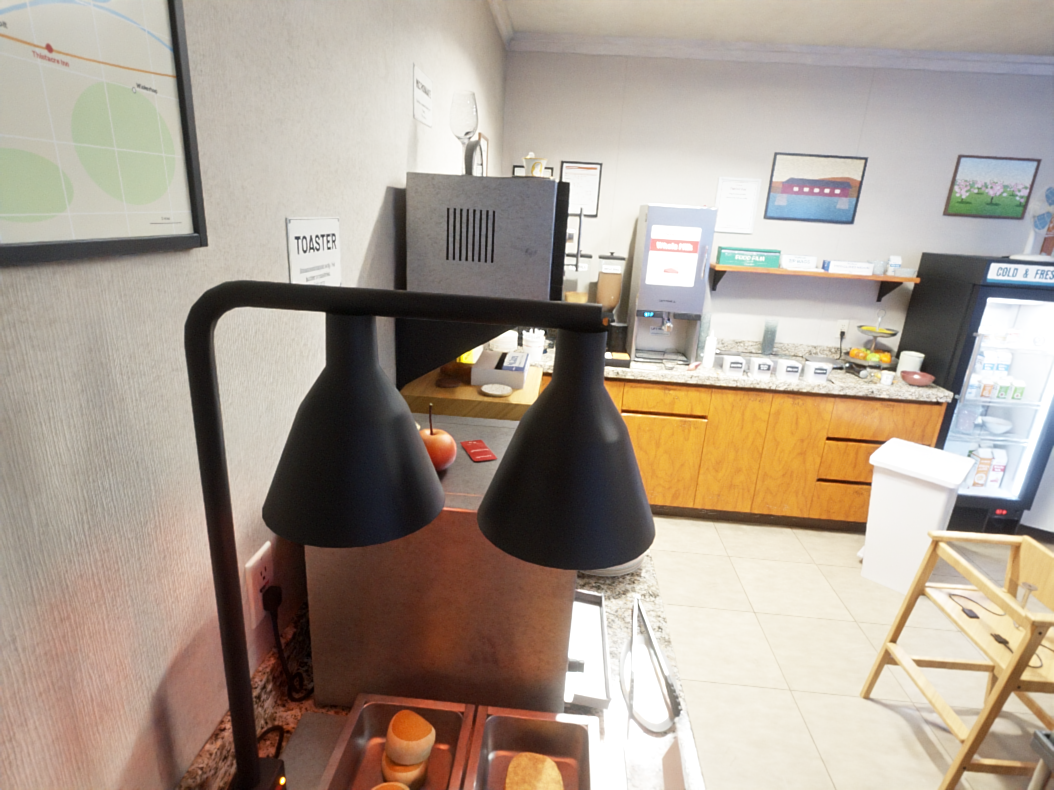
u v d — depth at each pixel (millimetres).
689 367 3178
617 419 521
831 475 3264
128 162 558
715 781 1847
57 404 510
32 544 496
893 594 2859
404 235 1544
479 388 1587
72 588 541
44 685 519
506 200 1390
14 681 488
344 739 789
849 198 3424
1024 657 1616
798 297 3623
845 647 2476
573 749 846
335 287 516
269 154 831
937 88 3233
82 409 537
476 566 824
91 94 510
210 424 560
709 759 1922
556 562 490
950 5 2513
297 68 894
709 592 2788
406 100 1469
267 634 938
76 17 489
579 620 1138
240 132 755
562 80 3352
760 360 3191
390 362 1505
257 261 821
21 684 495
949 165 3343
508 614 845
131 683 630
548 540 493
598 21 2999
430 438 881
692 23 2942
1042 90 3200
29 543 493
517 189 1381
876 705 2182
